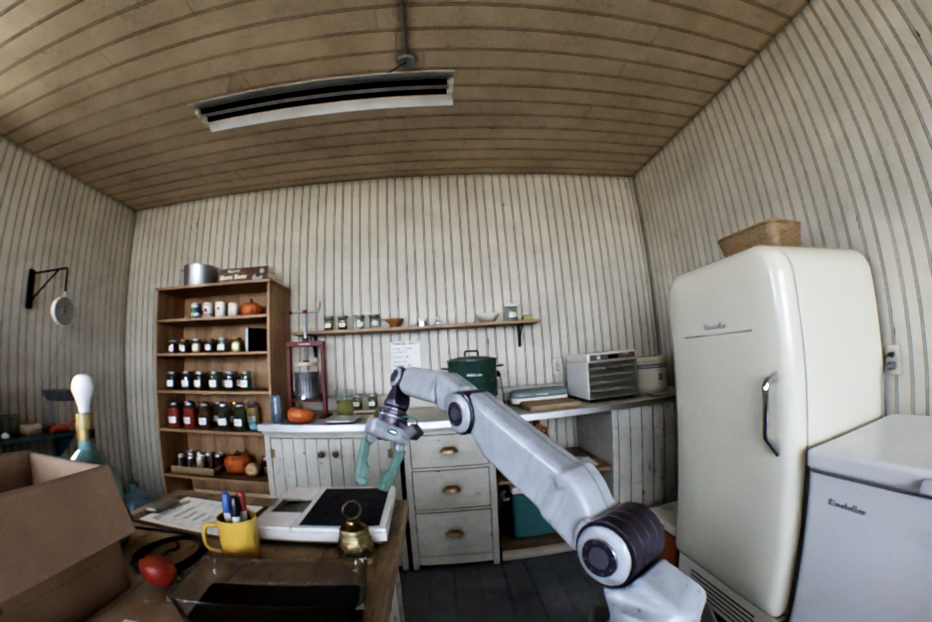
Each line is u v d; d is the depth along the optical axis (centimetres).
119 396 239.9
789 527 82.1
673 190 238.4
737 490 105.9
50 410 168.1
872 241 97.2
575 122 216.7
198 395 249.9
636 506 36.0
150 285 261.5
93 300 219.3
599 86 180.5
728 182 181.8
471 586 168.3
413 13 130.6
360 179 279.9
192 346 229.9
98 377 218.8
